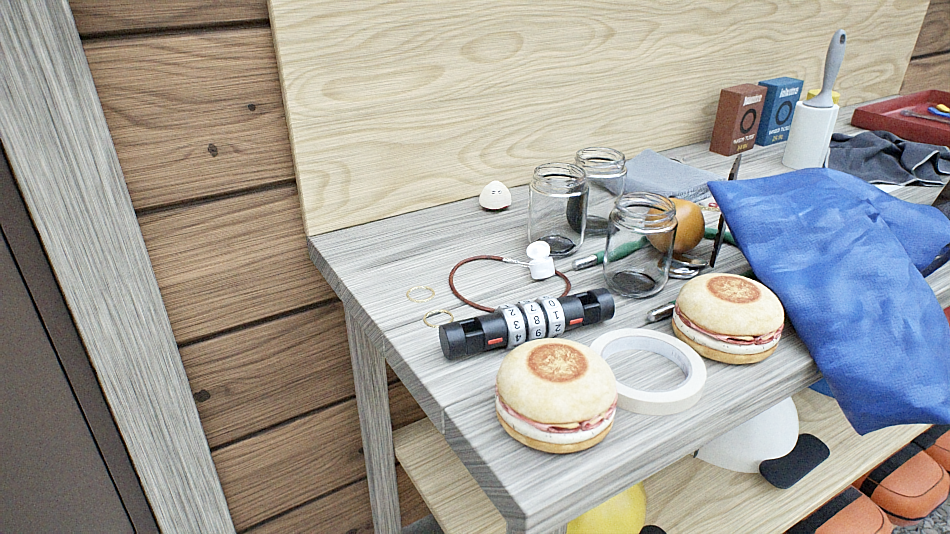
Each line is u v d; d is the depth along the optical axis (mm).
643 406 507
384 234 804
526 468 462
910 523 1212
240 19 663
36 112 589
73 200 638
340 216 806
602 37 903
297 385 915
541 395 452
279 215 784
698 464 950
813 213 596
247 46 679
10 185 617
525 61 851
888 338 541
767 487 911
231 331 820
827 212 593
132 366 748
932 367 522
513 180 933
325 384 942
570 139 957
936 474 1239
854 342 551
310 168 755
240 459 920
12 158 595
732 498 894
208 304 786
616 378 528
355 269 725
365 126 769
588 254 755
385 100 768
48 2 558
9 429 727
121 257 687
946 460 1296
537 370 470
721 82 1085
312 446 983
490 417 509
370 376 885
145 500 860
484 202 854
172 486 854
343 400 975
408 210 857
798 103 987
